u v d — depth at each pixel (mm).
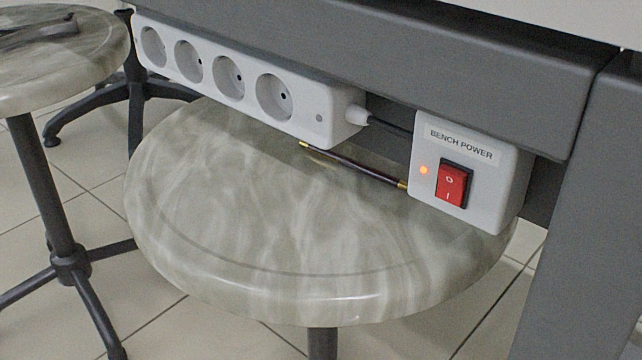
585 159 225
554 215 248
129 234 1208
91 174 1396
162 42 520
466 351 955
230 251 414
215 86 462
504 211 327
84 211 1273
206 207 457
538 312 278
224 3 334
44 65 695
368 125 420
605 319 252
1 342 968
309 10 291
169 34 474
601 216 231
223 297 391
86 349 958
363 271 397
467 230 433
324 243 421
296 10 297
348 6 273
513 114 238
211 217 446
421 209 455
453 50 244
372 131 420
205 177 492
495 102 241
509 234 439
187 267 401
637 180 214
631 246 228
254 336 983
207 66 457
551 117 227
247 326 1002
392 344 969
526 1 208
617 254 234
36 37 757
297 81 391
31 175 864
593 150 221
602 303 250
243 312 393
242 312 393
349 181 488
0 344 964
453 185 333
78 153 1477
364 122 390
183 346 965
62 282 988
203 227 436
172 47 480
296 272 396
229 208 456
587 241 241
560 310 268
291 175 496
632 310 241
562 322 270
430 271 394
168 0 372
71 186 1353
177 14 373
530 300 278
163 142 541
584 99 215
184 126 566
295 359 943
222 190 477
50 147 1499
